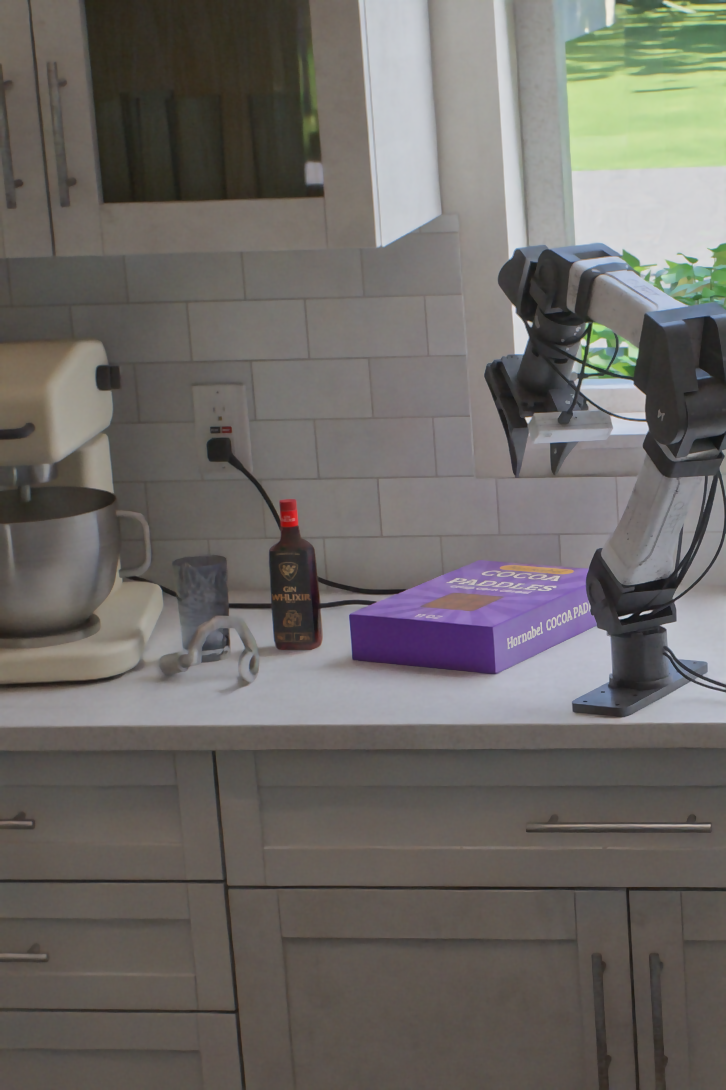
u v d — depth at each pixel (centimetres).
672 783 322.6
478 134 366.8
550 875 327.5
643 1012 330.3
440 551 381.1
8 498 357.7
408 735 322.7
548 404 332.2
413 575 382.5
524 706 326.9
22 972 340.3
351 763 327.2
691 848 324.4
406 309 373.2
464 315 372.8
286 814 330.6
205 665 350.3
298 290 374.4
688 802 323.6
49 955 339.3
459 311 372.3
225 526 384.2
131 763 330.9
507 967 331.8
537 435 327.5
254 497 382.6
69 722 329.1
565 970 330.9
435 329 373.3
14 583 340.7
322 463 380.1
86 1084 343.1
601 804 325.0
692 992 329.5
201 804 331.0
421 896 330.3
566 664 343.2
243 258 374.3
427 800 327.8
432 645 343.4
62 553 340.9
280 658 351.8
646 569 323.6
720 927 326.3
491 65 364.3
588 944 329.1
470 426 376.1
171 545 386.0
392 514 380.7
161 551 386.4
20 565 339.7
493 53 363.9
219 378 379.0
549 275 322.9
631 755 322.4
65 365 345.9
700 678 327.1
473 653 341.0
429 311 372.8
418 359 374.7
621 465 375.6
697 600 369.9
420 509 380.0
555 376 332.3
